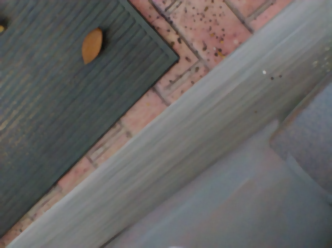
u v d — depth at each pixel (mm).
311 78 464
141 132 521
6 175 1606
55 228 574
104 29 1415
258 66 475
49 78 1493
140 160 528
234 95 487
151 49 1389
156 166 524
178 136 511
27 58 1500
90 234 563
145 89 1419
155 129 516
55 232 575
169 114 509
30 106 1530
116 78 1436
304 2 452
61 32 1453
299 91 469
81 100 1479
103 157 1505
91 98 1469
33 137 1550
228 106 490
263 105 481
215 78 488
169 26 1370
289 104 474
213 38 1344
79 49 1449
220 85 488
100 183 546
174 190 524
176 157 516
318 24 453
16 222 1639
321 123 395
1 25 1503
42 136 1541
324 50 456
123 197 542
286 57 466
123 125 1469
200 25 1346
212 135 501
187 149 511
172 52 1376
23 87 1523
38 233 582
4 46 1514
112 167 538
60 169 1547
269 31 466
